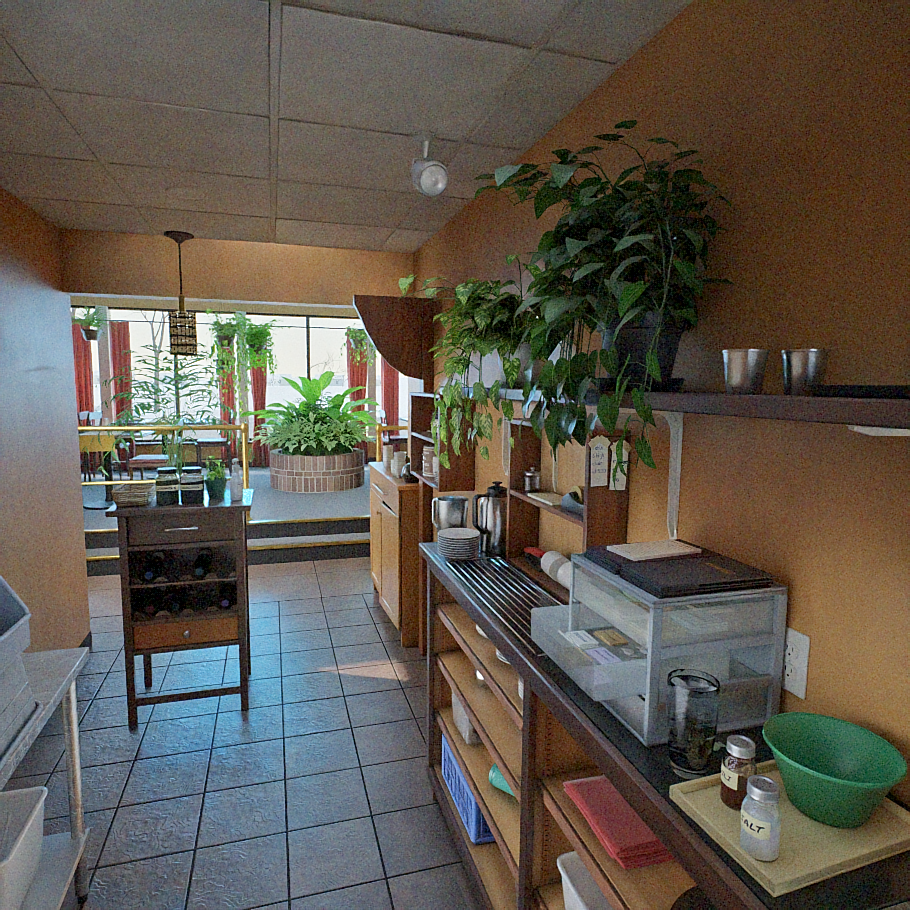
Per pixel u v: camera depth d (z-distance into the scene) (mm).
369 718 2957
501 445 2460
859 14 942
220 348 7977
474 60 1548
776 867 770
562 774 1434
